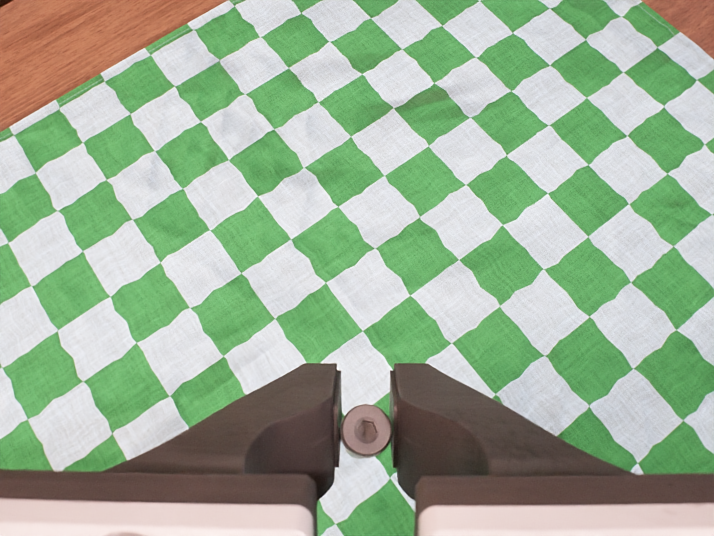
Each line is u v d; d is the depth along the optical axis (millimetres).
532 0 385
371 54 372
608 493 64
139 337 308
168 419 291
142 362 303
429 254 320
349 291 313
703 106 350
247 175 342
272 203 335
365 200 333
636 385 290
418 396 114
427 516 61
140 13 393
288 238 326
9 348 307
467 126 350
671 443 280
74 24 391
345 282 315
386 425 116
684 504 61
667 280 310
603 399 288
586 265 315
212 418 104
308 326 306
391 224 327
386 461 281
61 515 60
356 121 353
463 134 348
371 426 120
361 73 367
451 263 318
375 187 336
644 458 278
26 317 314
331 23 383
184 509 62
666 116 348
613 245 319
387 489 276
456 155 343
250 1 392
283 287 316
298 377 125
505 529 58
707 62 363
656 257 315
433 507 62
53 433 290
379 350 301
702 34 372
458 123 351
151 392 297
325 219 330
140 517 60
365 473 279
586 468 85
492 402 111
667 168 335
